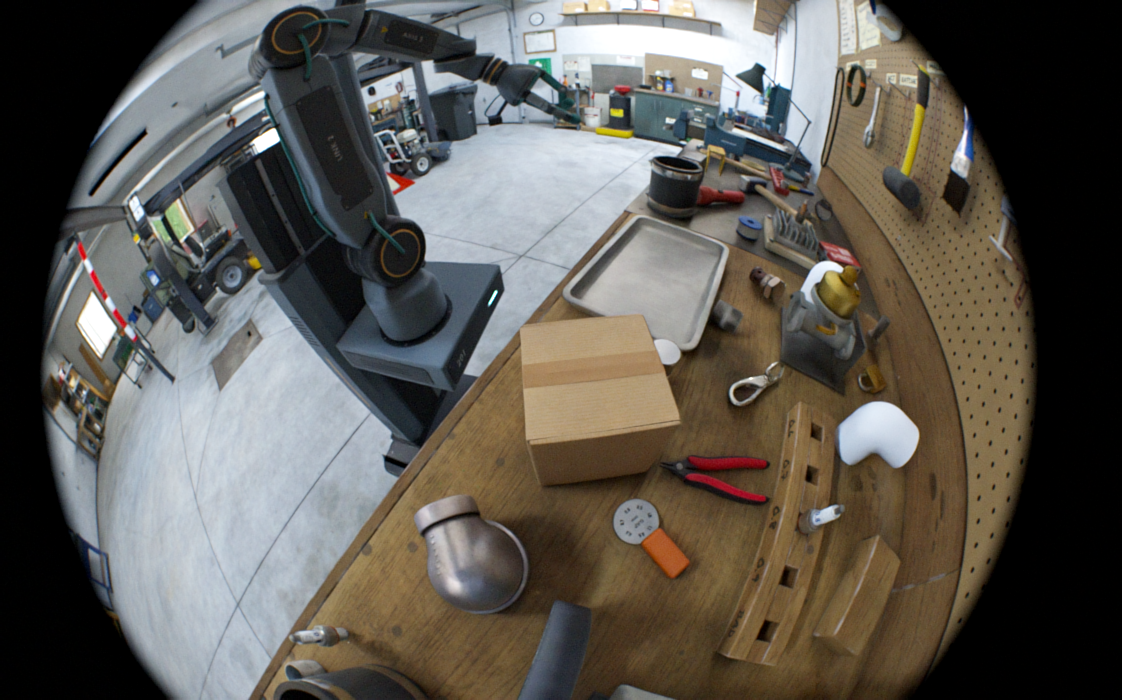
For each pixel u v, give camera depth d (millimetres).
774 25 1126
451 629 196
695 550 221
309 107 216
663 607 195
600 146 3704
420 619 200
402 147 3156
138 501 853
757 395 305
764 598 159
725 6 1637
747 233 494
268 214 352
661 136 3775
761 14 1005
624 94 3672
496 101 5022
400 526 255
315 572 906
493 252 2090
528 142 4042
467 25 3580
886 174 217
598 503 259
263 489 1128
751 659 127
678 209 531
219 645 471
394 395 830
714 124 783
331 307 557
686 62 2857
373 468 1211
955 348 121
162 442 1281
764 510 229
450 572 176
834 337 281
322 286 520
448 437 310
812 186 791
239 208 302
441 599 213
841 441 238
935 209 133
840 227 579
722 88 2910
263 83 156
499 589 179
